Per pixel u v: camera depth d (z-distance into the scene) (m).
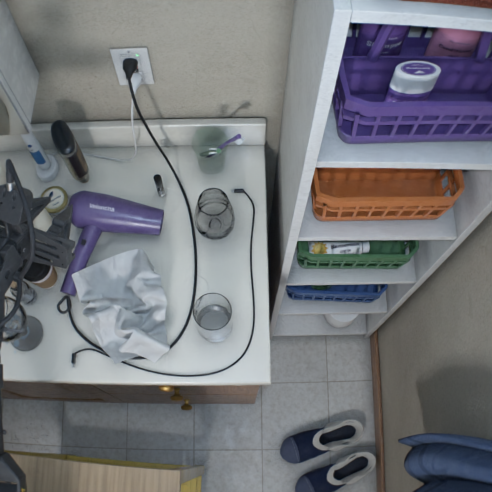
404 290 1.552
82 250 1.224
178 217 1.305
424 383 1.465
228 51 1.075
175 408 1.996
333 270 1.455
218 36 1.034
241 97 1.219
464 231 1.117
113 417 1.984
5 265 0.774
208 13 0.975
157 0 0.941
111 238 1.288
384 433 1.869
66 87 1.168
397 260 1.358
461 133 0.849
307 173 0.890
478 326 1.120
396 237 1.157
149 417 1.985
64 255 0.834
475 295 1.139
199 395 1.650
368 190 1.184
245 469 1.926
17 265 0.797
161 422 1.979
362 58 0.815
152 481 1.130
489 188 0.989
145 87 1.179
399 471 1.664
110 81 1.155
